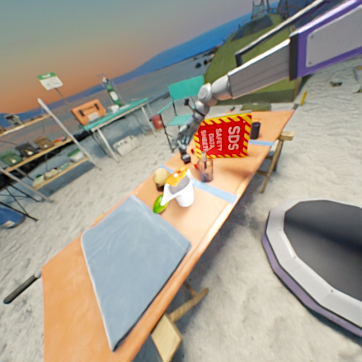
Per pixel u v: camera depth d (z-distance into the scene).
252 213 1.033
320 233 0.627
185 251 0.464
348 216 0.645
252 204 1.087
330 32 0.250
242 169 0.700
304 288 0.563
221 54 2.732
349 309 0.470
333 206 0.695
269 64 0.330
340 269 0.526
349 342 0.537
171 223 0.587
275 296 0.684
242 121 0.632
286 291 0.686
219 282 0.786
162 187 0.737
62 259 0.603
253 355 0.577
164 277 0.424
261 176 1.269
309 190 1.040
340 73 2.529
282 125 0.890
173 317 0.422
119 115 2.093
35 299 1.014
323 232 0.627
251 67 0.353
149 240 0.535
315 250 0.588
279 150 0.928
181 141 0.631
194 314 0.718
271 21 2.160
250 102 2.624
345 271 0.518
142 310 0.379
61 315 0.448
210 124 0.694
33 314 0.941
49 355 0.382
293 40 0.280
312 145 1.378
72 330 0.410
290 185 1.117
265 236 0.759
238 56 0.372
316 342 0.558
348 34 0.241
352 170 1.062
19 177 3.299
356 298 0.465
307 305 0.593
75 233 1.402
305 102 2.084
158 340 0.362
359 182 0.980
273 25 2.131
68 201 1.898
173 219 0.600
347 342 0.538
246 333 0.624
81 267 0.552
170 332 0.367
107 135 3.974
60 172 2.023
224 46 2.686
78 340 0.388
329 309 0.507
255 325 0.634
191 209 0.611
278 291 0.694
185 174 0.613
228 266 0.830
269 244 0.715
